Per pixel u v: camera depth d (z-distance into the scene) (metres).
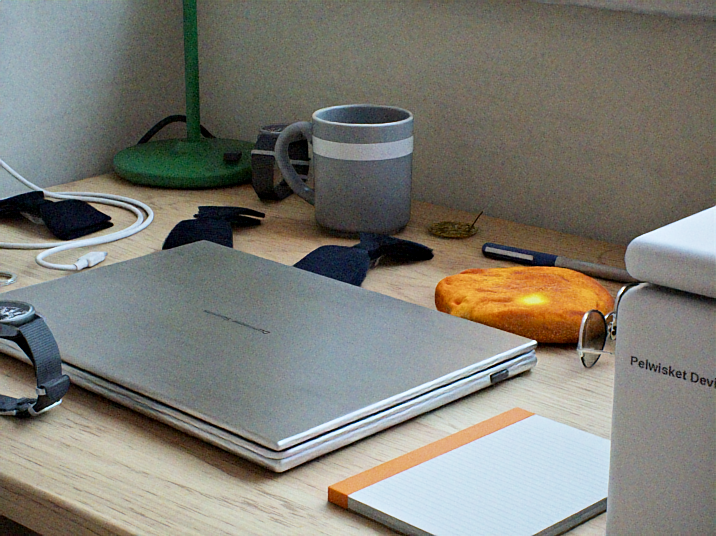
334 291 1.028
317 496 0.778
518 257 1.153
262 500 0.774
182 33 1.517
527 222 1.290
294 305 1.001
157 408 0.858
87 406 0.891
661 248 0.646
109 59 1.454
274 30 1.435
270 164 1.308
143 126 1.503
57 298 1.014
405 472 0.787
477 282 1.030
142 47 1.482
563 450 0.813
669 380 0.649
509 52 1.263
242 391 0.859
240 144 1.459
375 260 1.147
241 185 1.384
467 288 1.021
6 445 0.838
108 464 0.815
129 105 1.484
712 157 1.160
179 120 1.487
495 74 1.277
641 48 1.180
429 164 1.347
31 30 1.380
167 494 0.780
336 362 0.902
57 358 0.869
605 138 1.220
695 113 1.162
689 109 1.164
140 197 1.343
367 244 1.136
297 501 0.773
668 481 0.661
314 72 1.414
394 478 0.780
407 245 1.166
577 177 1.246
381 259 1.154
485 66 1.282
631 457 0.671
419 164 1.355
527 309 0.985
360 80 1.378
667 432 0.656
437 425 0.865
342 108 1.256
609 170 1.224
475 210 1.324
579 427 0.862
